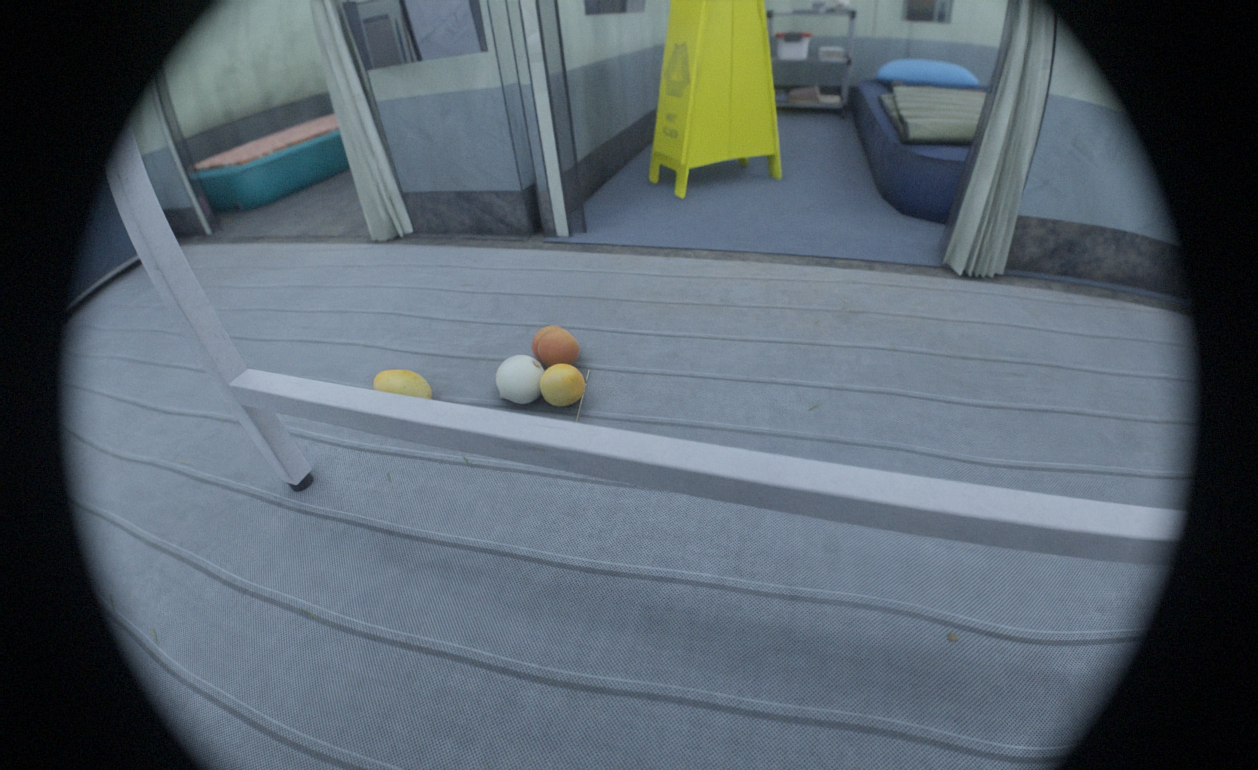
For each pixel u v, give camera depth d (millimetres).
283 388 576
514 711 478
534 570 606
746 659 503
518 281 1250
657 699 479
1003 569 547
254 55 2508
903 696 455
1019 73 836
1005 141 918
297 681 505
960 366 852
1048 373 818
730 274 1192
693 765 429
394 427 529
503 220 1477
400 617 565
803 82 2794
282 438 687
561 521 661
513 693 492
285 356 1057
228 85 2431
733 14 1393
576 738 455
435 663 520
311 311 1224
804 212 1480
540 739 456
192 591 597
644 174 1918
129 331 1273
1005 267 1127
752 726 451
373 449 799
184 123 2258
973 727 421
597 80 1679
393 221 1571
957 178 1262
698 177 1836
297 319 1197
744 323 1014
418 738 459
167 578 613
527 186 1422
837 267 1186
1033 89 847
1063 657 455
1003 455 684
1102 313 958
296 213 1987
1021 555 557
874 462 698
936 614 517
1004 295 1036
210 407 929
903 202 1402
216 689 492
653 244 1364
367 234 1647
